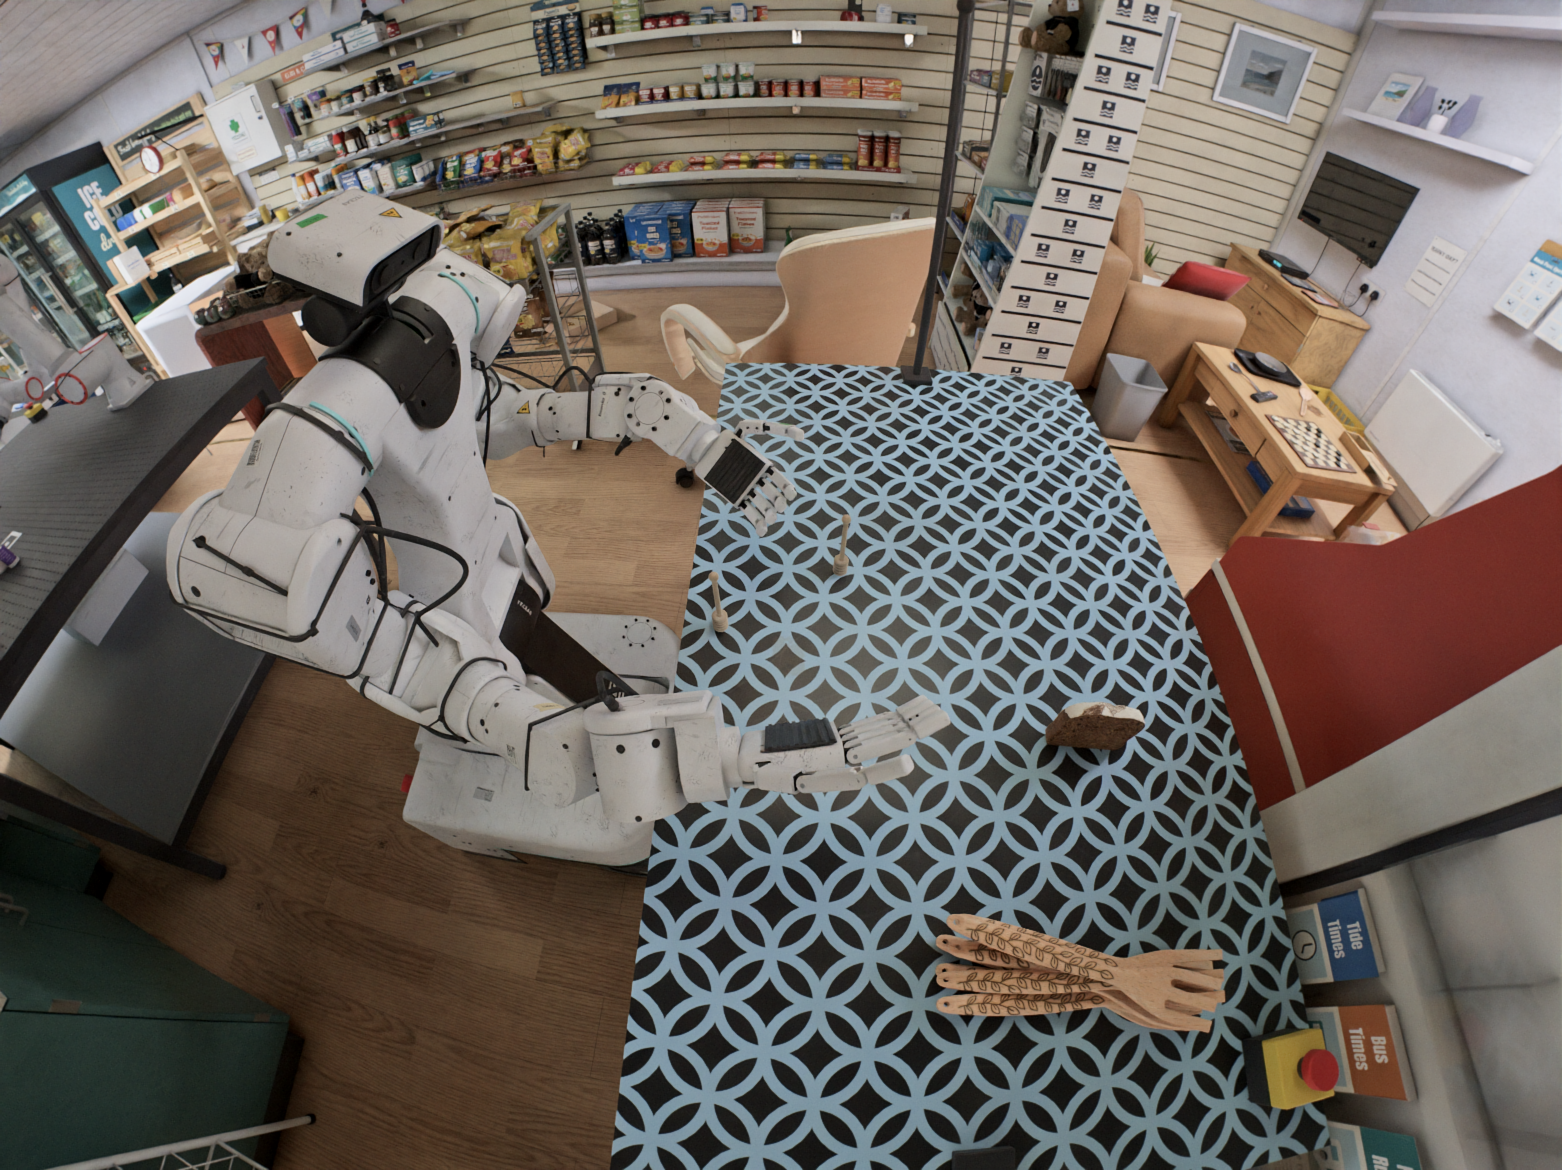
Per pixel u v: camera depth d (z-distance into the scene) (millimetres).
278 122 2462
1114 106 1143
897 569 794
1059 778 587
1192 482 1933
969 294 2256
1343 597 518
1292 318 2067
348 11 2043
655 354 2639
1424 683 385
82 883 1028
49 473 1086
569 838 931
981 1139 366
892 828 574
